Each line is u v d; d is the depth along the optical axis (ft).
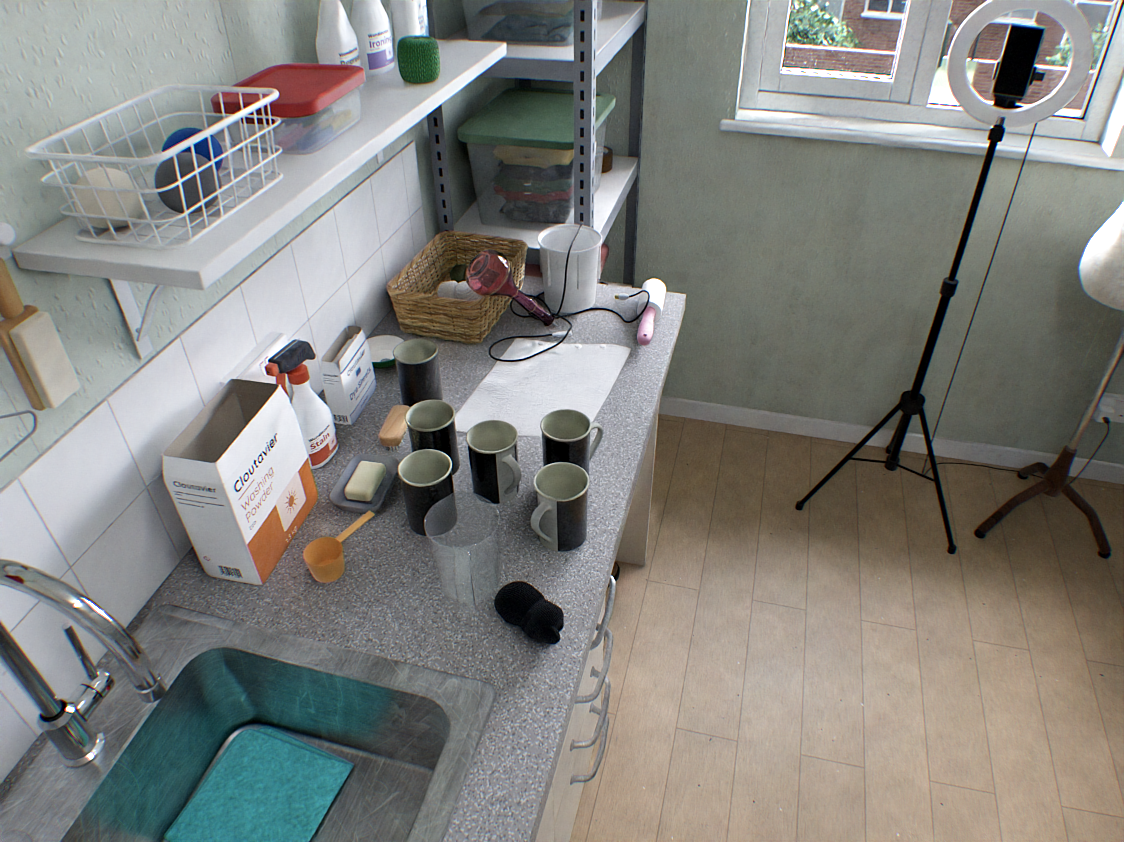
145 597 3.524
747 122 7.098
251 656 3.348
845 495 8.283
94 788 2.836
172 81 3.215
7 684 2.822
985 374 8.056
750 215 7.688
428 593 3.582
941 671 6.567
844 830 5.537
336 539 3.658
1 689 2.797
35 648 2.935
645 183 7.766
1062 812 5.572
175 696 3.234
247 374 3.878
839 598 7.208
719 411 9.166
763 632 6.925
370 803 3.365
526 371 4.944
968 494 8.268
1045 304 7.438
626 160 7.462
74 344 2.946
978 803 5.656
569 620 3.457
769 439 9.025
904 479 8.467
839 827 5.555
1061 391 7.940
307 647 3.338
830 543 7.749
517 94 6.590
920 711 6.275
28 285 2.701
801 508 8.097
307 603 3.538
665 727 6.216
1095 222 6.856
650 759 6.003
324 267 4.627
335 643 3.367
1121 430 8.020
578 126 5.318
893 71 6.953
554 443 3.903
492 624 3.443
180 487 3.281
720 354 8.752
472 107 6.535
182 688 3.274
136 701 3.126
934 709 6.286
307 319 4.535
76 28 2.704
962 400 8.311
